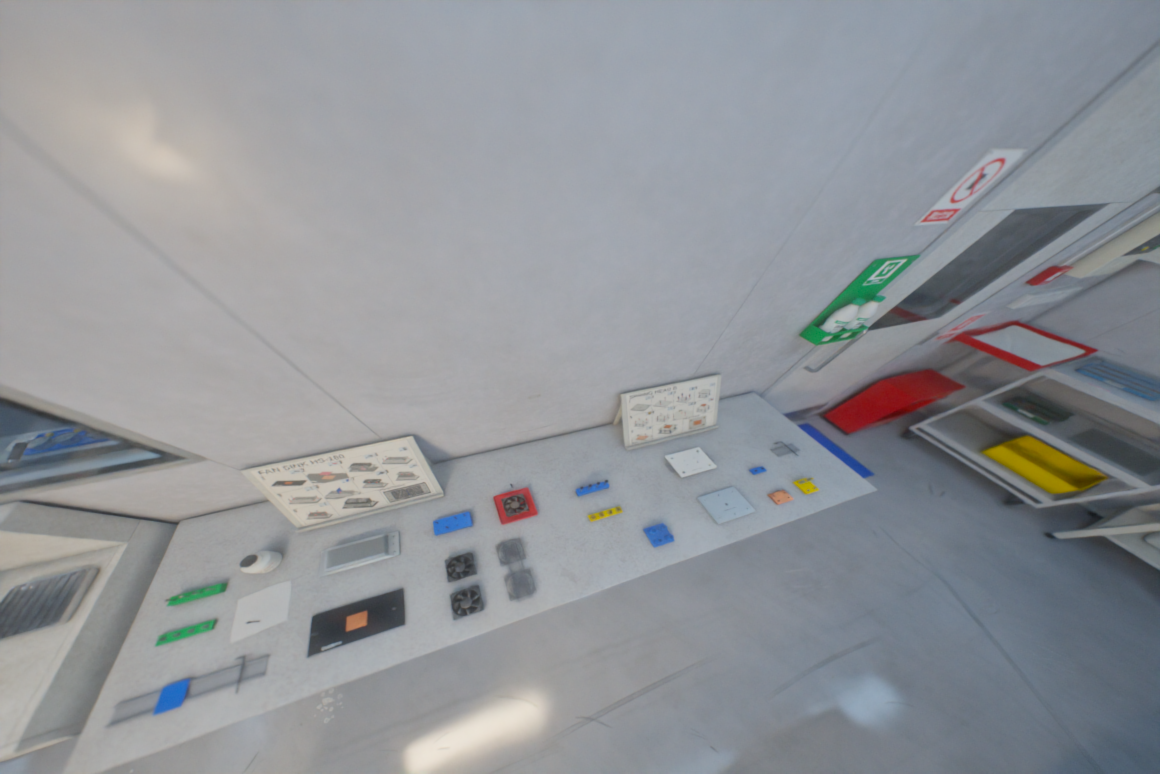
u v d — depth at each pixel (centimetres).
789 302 94.6
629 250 61.4
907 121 55.1
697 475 117.2
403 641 78.6
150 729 66.4
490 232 50.5
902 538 175.9
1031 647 141.2
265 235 42.1
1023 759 116.2
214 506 98.8
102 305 43.6
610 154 45.9
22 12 24.9
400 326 61.0
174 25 27.3
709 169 52.1
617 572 91.9
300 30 29.3
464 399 88.5
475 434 108.5
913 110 53.7
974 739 119.5
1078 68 56.0
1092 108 63.9
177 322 48.4
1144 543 159.9
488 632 138.5
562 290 65.1
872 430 235.9
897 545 172.9
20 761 107.9
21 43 26.0
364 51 31.4
